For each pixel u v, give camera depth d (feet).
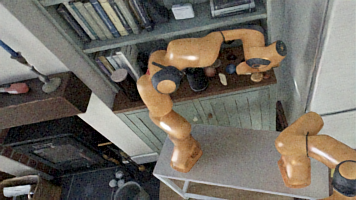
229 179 4.289
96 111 4.871
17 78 3.908
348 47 3.180
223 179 4.305
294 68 4.942
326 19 2.887
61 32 3.841
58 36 3.792
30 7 3.354
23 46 3.440
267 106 5.516
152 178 6.776
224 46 5.444
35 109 3.746
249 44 3.136
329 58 3.308
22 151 5.662
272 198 6.025
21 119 3.904
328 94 4.034
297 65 4.655
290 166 3.930
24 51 3.510
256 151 4.519
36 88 3.764
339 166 2.413
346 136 5.559
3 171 6.491
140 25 4.219
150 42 5.111
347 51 3.240
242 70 3.670
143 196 6.002
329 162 2.807
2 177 6.703
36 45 3.453
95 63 4.512
